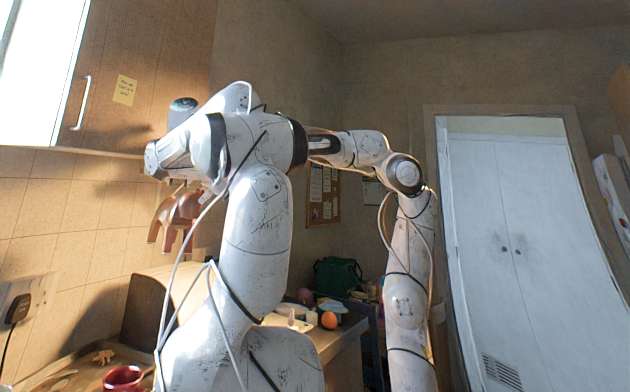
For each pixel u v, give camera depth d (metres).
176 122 1.161
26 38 1.289
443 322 2.769
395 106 3.594
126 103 1.277
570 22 3.123
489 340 4.267
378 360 2.312
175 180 1.886
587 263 4.145
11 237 1.282
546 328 4.145
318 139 1.340
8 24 1.338
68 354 1.363
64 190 1.433
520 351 4.176
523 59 3.274
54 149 1.301
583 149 2.934
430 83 3.526
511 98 3.223
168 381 0.656
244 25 2.537
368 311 2.371
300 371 0.683
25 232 1.315
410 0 2.980
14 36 1.323
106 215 1.562
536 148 4.532
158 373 0.668
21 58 1.265
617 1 2.759
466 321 3.653
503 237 4.419
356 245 3.373
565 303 4.136
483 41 3.449
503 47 3.366
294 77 3.038
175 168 1.064
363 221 3.408
